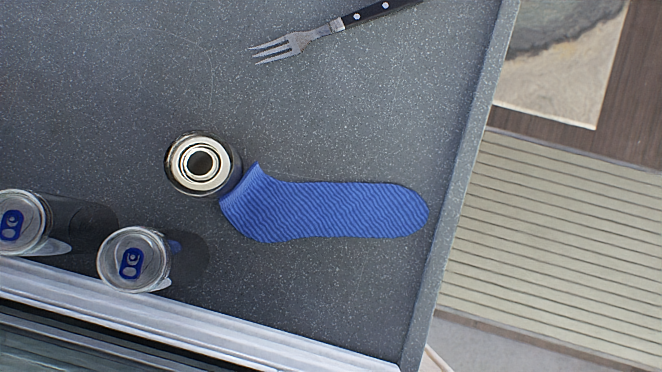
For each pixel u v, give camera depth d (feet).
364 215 2.034
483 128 2.026
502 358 4.885
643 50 5.186
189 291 2.027
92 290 1.884
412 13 2.130
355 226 2.030
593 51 5.172
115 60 2.131
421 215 2.030
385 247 2.031
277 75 2.113
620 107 5.130
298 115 2.094
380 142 2.076
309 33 2.105
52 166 2.089
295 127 2.089
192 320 1.833
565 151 5.096
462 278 4.981
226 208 2.018
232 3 2.148
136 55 2.132
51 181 2.082
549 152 5.095
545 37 5.196
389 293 2.012
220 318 1.872
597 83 5.137
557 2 5.232
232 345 1.707
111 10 2.154
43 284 1.770
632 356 4.881
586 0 5.228
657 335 4.897
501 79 5.159
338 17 2.134
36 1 2.163
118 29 2.144
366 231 2.026
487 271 4.984
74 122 2.106
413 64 2.108
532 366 4.873
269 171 2.071
